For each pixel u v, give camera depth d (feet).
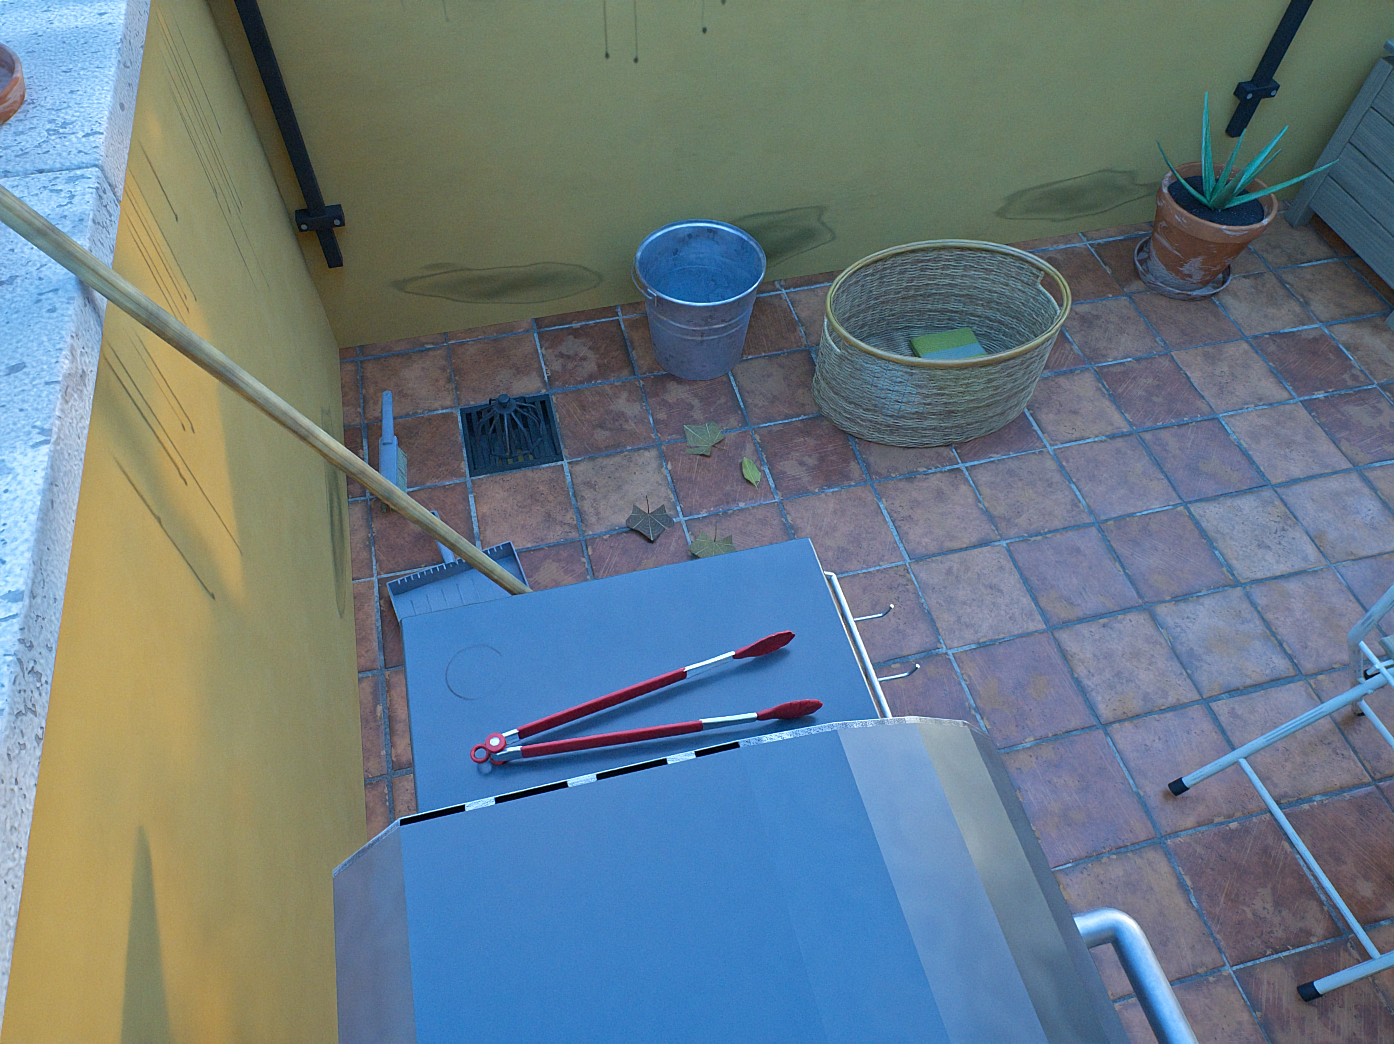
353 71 5.802
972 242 6.938
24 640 2.078
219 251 4.550
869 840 1.733
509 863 1.682
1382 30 7.424
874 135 7.061
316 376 6.318
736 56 6.317
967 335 7.440
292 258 6.278
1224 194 7.208
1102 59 7.018
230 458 4.094
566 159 6.610
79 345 2.634
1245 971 4.907
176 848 2.829
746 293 6.589
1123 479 6.765
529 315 7.612
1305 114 7.912
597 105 6.353
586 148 6.581
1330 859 5.241
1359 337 7.635
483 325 7.580
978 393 6.533
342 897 1.792
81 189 2.955
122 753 2.607
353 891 1.770
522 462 6.786
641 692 2.622
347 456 3.519
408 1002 1.562
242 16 5.321
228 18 5.409
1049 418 7.092
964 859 1.771
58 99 3.238
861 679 2.704
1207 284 7.872
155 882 2.655
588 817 1.731
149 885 2.616
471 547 4.148
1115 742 5.620
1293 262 8.160
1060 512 6.590
